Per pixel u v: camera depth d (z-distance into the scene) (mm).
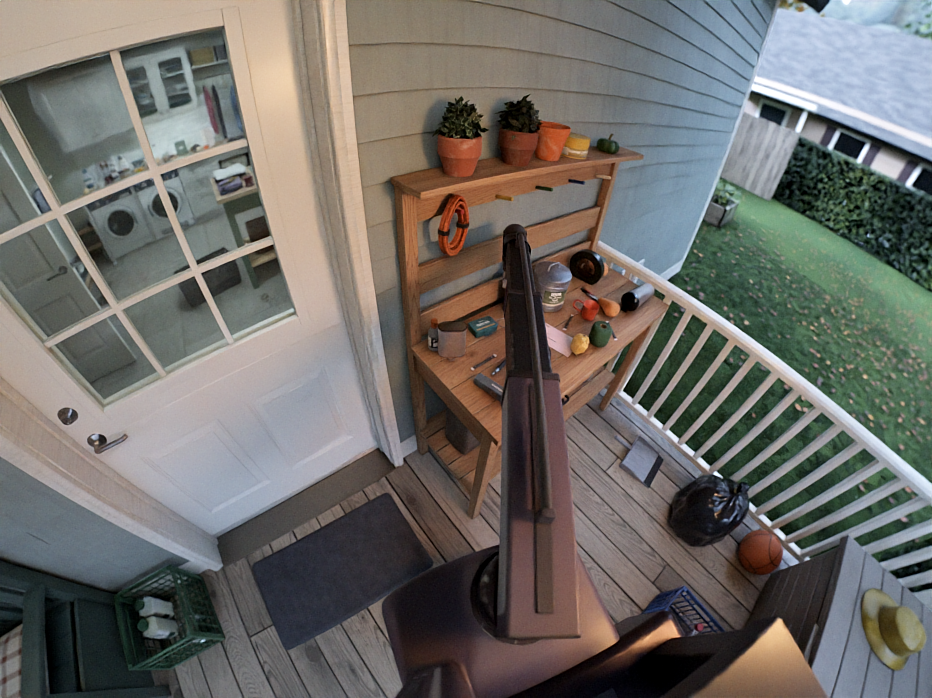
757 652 224
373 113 720
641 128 1405
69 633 702
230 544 1425
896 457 790
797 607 917
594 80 1042
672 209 2248
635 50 1054
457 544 1531
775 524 1335
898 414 1981
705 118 1765
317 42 539
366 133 739
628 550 1485
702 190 2473
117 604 933
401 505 1659
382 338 1213
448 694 191
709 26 1198
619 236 1912
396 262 1055
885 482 1563
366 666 1133
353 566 1426
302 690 1025
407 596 476
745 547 1310
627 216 1832
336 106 631
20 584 605
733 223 4687
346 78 598
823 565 951
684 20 1084
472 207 1105
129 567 993
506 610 348
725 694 203
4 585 566
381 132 760
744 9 1275
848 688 560
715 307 2958
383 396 1361
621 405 2118
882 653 587
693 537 1379
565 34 850
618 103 1200
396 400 1488
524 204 1244
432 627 443
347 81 604
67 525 719
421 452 1829
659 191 1920
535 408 546
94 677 659
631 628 441
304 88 655
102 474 813
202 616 1075
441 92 784
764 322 2852
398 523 1587
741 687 205
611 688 362
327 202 872
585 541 1531
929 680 498
